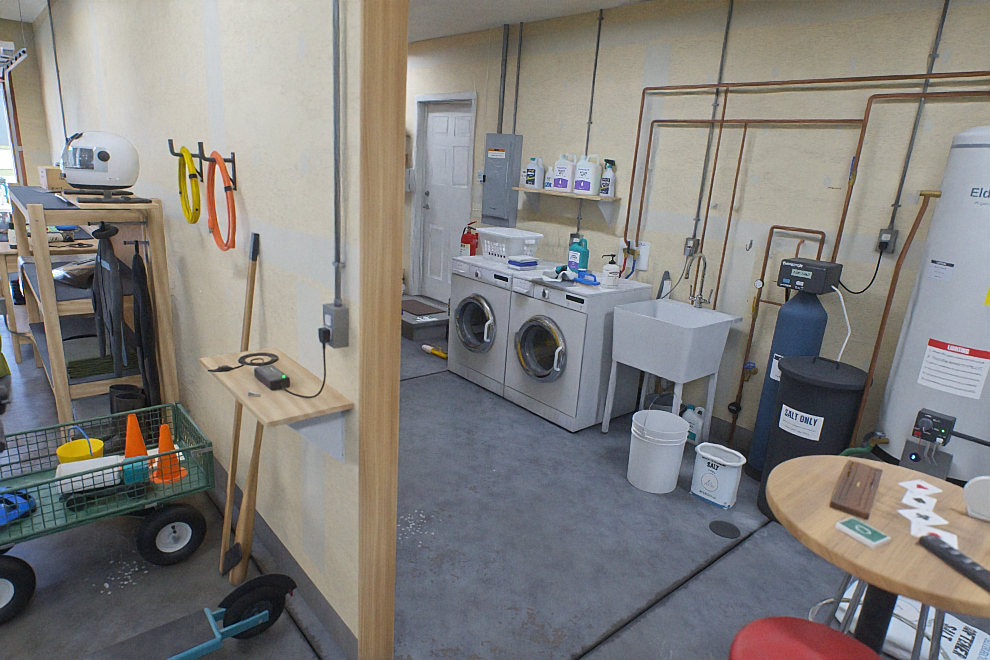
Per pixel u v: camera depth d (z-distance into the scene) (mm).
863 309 3237
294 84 1783
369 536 1869
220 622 2196
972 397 2429
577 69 4479
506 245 4438
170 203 3052
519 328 4165
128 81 3395
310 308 1912
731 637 2292
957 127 2830
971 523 1459
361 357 1685
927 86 2880
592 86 4366
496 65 5128
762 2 3418
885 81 3022
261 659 2051
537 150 4899
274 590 2113
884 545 1346
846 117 3175
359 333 1674
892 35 2974
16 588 2112
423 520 2890
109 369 3502
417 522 2871
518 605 2381
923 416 2502
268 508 2512
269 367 1894
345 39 1525
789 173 3432
